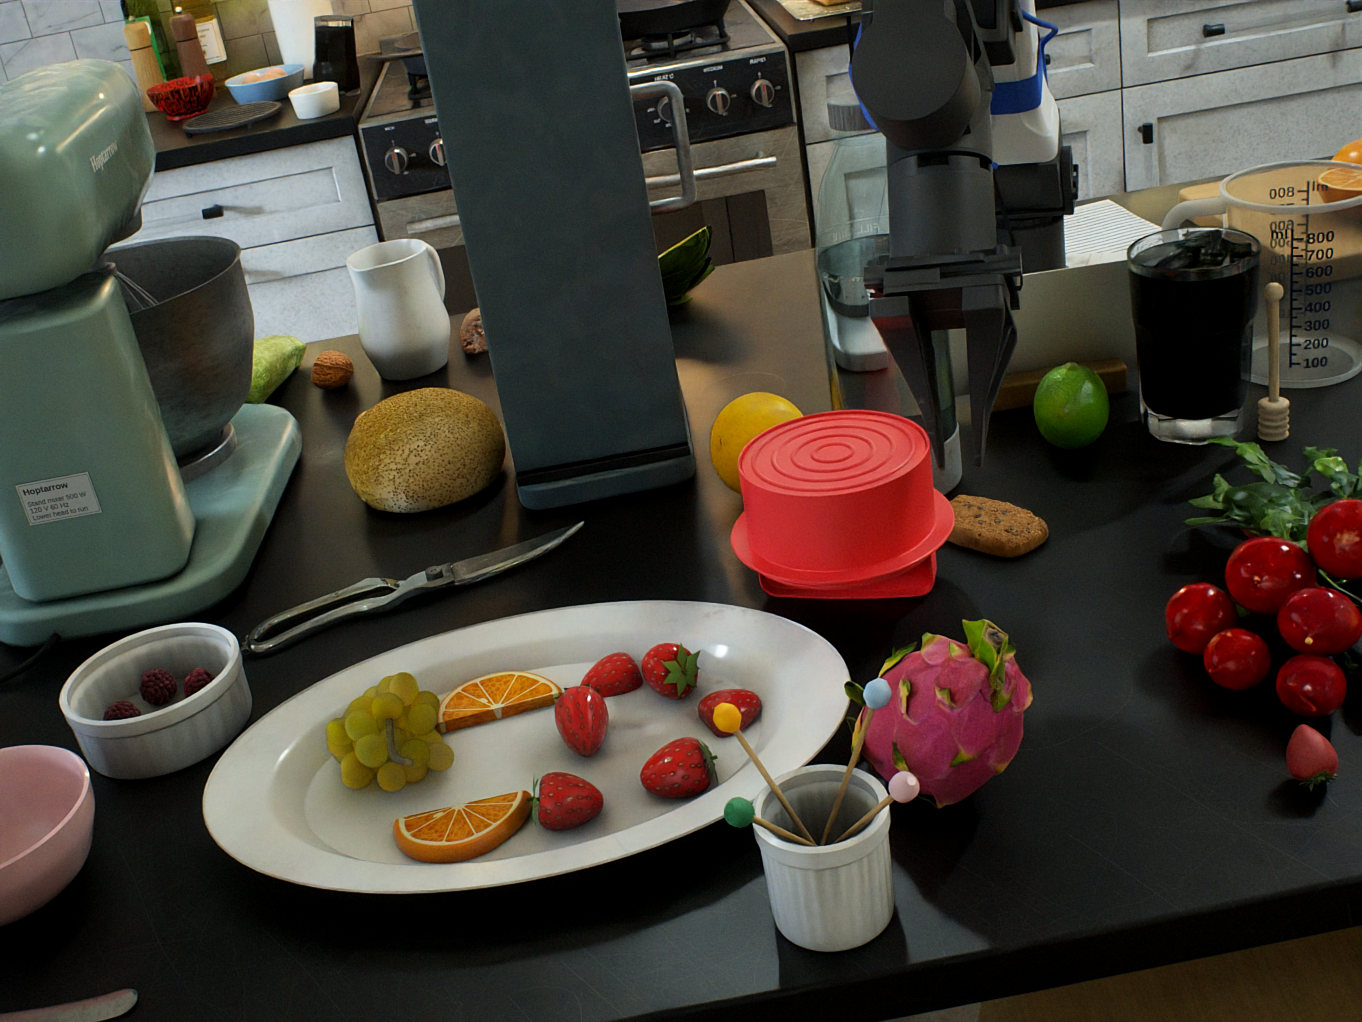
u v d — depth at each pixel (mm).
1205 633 818
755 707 842
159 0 3090
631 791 804
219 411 1182
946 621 913
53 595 1044
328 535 1154
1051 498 1025
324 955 738
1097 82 2721
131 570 1041
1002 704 704
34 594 1043
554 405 1088
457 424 1158
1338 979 962
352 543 1135
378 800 832
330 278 2759
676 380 1089
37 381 978
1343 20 2715
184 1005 721
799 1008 674
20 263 943
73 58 3122
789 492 882
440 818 796
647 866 759
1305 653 776
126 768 895
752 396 1067
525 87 992
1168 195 1544
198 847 831
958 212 798
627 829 754
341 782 853
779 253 2773
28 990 747
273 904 778
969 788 736
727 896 730
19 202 929
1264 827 711
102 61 1158
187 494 1106
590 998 685
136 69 2956
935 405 842
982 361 807
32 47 3105
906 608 933
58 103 1008
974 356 805
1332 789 726
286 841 787
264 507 1158
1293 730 770
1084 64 2712
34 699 1004
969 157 804
